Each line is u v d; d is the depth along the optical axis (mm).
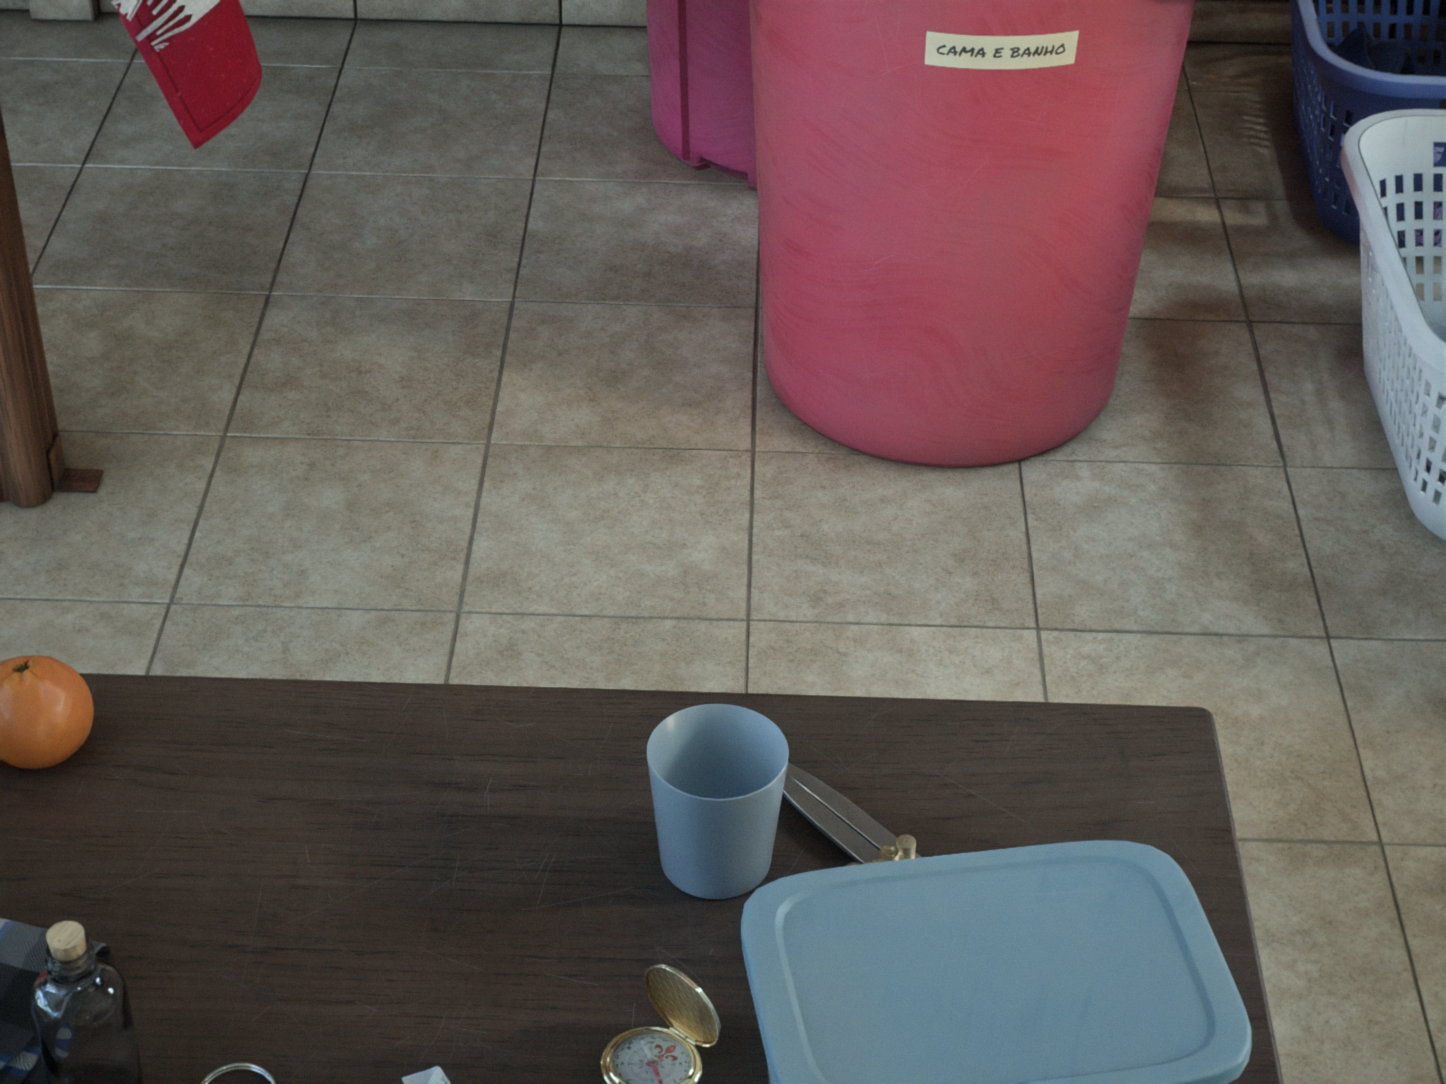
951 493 2743
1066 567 2643
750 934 1022
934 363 2677
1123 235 2660
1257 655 2535
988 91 2453
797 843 1211
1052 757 1262
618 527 2685
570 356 2945
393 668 2496
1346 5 3574
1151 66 2520
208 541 2654
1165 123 2633
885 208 2567
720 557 2647
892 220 2573
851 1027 986
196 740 1262
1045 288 2629
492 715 1280
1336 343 2995
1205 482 2767
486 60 3538
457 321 3002
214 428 2818
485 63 3531
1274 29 3594
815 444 2813
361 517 2692
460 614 2566
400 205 3215
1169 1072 968
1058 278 2628
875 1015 991
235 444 2795
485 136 3364
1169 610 2589
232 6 2395
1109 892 1047
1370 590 2620
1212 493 2751
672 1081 1085
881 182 2549
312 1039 1109
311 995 1129
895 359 2686
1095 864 1060
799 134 2589
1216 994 1000
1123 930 1030
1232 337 3001
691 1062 1092
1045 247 2592
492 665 2503
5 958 1131
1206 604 2598
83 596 2578
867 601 2593
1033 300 2634
